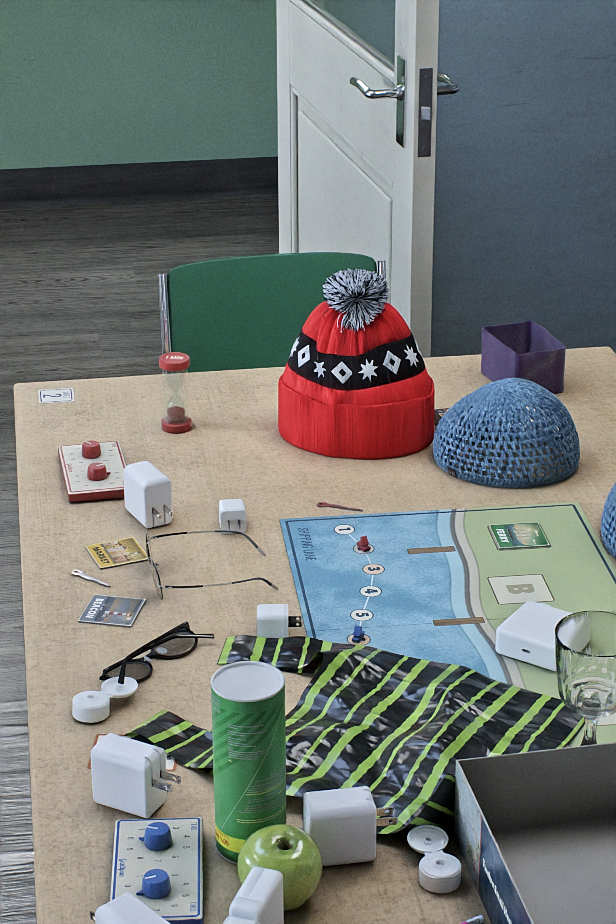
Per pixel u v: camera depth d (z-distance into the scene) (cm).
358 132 352.9
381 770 188.6
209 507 242.4
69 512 241.3
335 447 255.0
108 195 607.3
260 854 167.3
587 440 260.5
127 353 491.1
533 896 171.2
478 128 421.5
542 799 179.6
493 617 216.4
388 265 346.2
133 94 595.6
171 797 185.5
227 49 594.3
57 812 183.3
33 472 251.9
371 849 174.8
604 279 441.3
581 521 238.0
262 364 321.5
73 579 225.3
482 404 248.2
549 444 245.9
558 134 424.9
